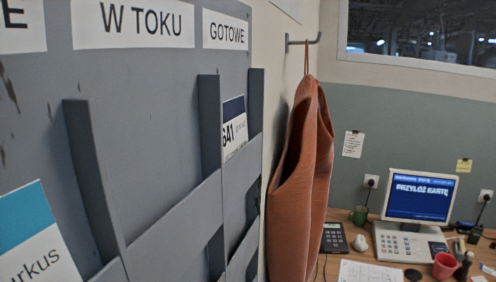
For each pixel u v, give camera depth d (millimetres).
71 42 120
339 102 1394
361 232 1333
